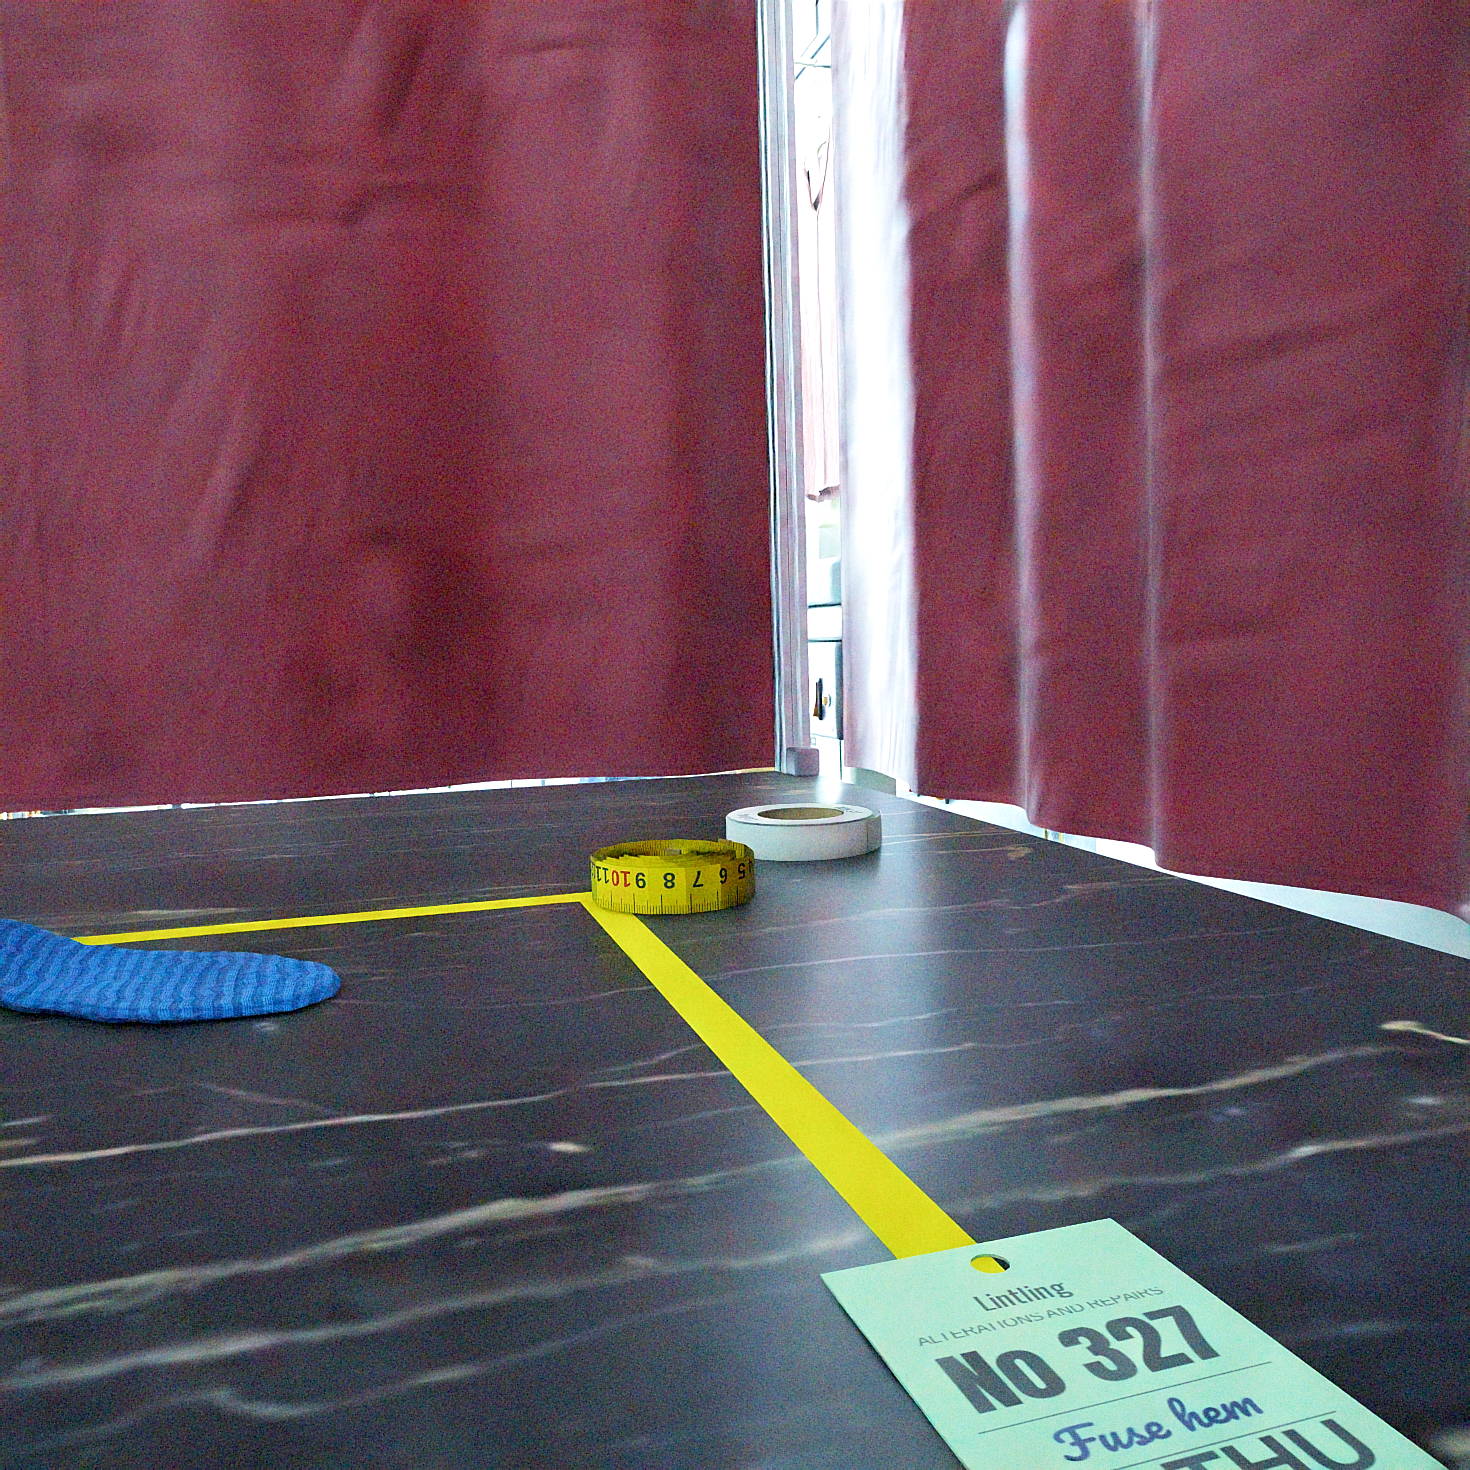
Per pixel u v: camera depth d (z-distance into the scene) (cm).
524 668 84.9
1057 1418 15.1
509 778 85.2
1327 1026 29.5
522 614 84.6
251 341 75.9
